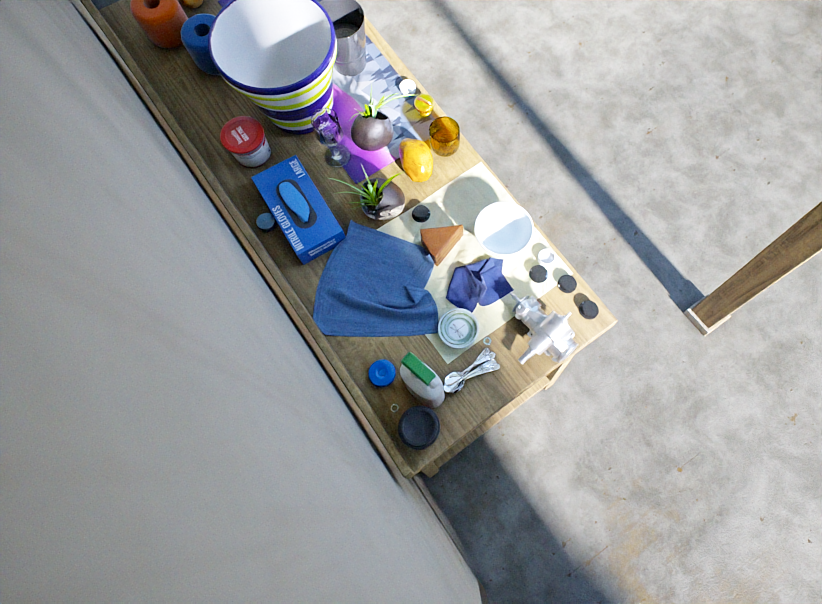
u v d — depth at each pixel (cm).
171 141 168.6
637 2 293.5
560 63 282.7
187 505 26.2
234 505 31.3
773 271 185.0
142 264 45.8
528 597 211.3
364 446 117.9
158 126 160.1
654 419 230.3
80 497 19.6
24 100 47.0
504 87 278.6
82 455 21.2
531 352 144.0
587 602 210.9
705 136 269.9
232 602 24.6
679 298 245.7
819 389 234.2
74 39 111.6
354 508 63.9
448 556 146.6
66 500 18.9
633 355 238.1
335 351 149.2
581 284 154.8
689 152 267.4
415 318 151.0
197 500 27.5
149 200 68.1
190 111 171.3
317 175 165.0
